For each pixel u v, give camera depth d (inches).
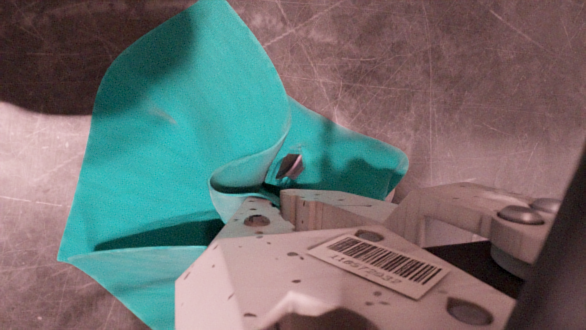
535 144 9.06
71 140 5.46
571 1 8.89
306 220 4.11
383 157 5.79
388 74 7.27
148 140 5.76
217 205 4.70
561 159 9.49
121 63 5.45
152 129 5.77
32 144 5.28
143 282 5.43
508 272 2.10
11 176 5.24
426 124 7.77
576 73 9.28
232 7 6.04
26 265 5.45
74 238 5.30
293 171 5.82
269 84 5.71
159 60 5.53
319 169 5.68
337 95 6.93
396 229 2.95
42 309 5.60
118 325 6.04
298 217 4.40
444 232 2.86
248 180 5.37
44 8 5.12
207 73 5.74
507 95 8.50
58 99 5.33
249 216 3.22
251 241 2.04
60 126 5.38
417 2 7.30
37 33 5.13
